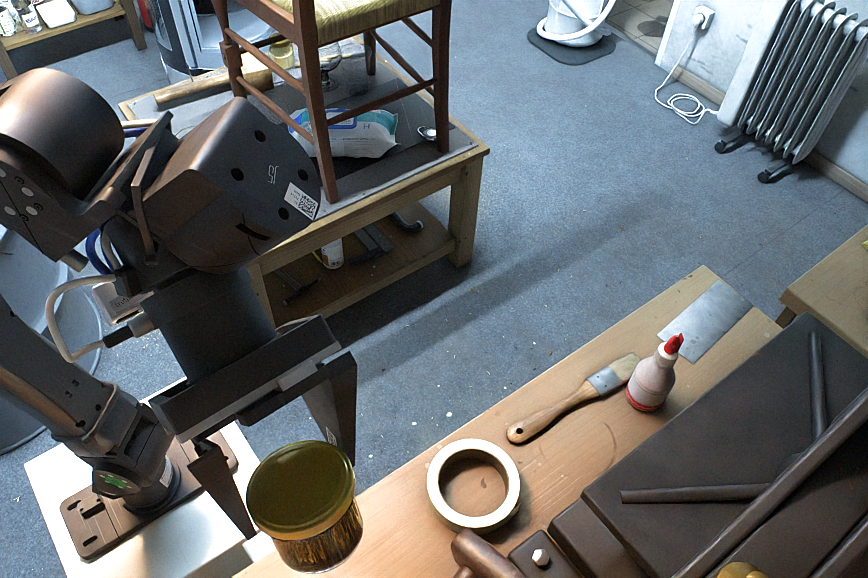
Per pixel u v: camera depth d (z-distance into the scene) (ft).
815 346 2.283
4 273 4.557
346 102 5.953
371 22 4.327
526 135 8.145
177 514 2.341
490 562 2.013
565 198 7.450
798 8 6.707
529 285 6.631
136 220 1.031
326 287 5.992
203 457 1.101
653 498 1.923
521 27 9.775
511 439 2.509
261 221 0.982
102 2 8.522
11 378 1.705
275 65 4.707
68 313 5.411
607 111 8.517
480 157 5.658
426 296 6.503
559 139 8.116
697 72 8.754
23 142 0.943
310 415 5.647
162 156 1.103
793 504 1.442
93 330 5.908
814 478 1.482
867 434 1.556
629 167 7.827
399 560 2.236
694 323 2.907
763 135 7.807
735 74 7.502
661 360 2.412
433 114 5.877
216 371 1.159
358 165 5.414
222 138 0.973
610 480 1.973
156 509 2.308
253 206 0.977
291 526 1.256
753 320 2.932
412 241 6.381
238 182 0.971
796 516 1.424
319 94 4.450
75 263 1.117
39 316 4.997
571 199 7.443
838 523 1.416
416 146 5.604
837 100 6.903
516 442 2.506
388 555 2.245
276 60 6.183
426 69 8.990
